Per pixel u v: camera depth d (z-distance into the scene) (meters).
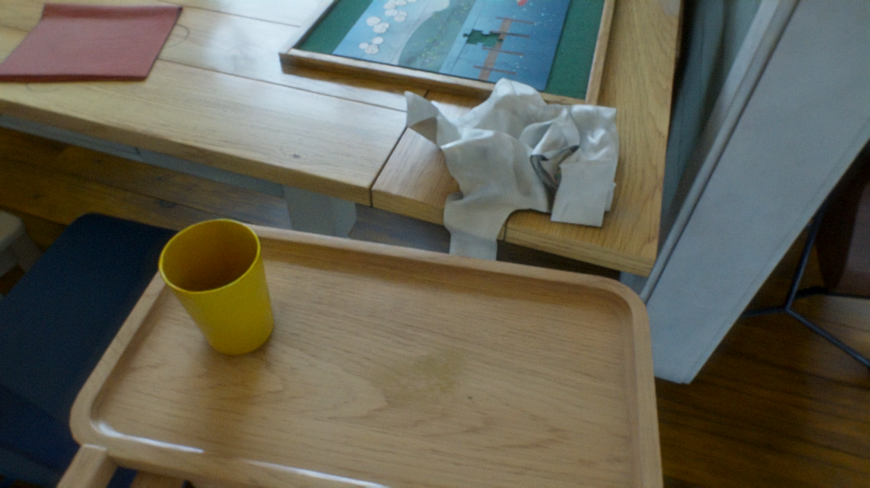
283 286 0.539
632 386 0.472
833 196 1.327
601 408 0.462
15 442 0.482
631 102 0.779
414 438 0.443
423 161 0.689
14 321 0.886
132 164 1.818
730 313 1.128
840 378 1.352
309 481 0.409
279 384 0.472
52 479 0.729
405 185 0.660
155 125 0.727
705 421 1.275
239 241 0.470
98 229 1.018
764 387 1.333
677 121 1.383
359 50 0.833
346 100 0.769
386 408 0.459
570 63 0.822
